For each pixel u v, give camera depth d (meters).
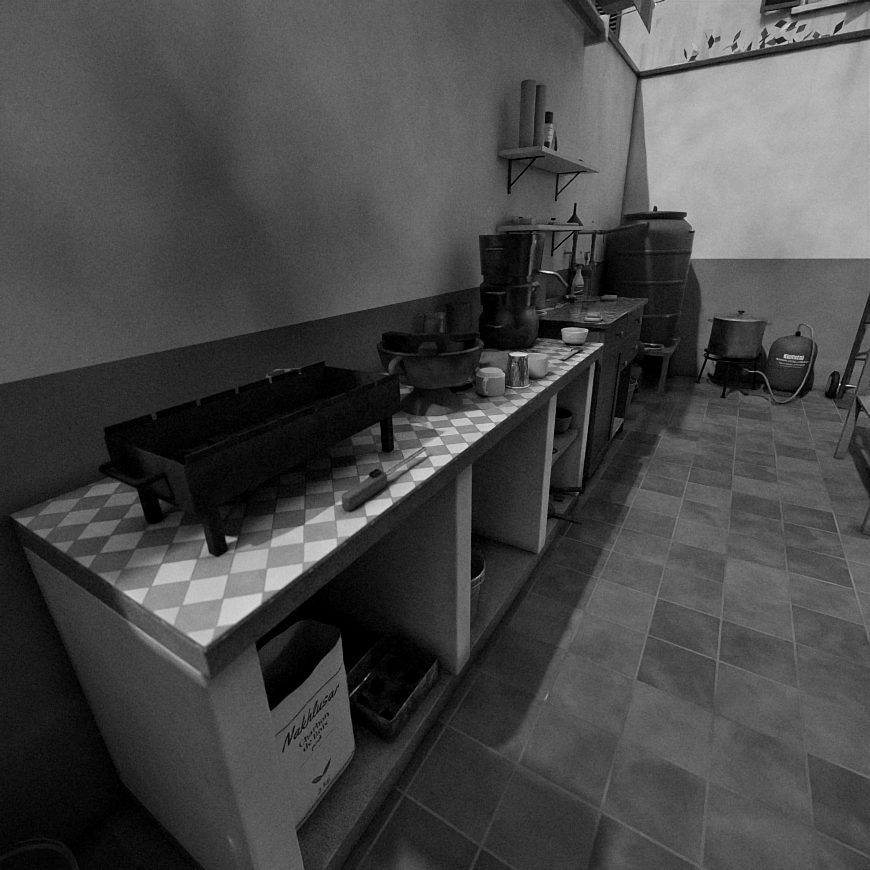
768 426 3.145
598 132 3.186
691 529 2.075
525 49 2.100
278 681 1.025
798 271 3.641
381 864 0.988
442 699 1.287
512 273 1.807
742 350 3.603
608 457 2.765
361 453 1.021
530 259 1.798
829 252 3.512
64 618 0.852
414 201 1.624
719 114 3.581
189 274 1.011
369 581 1.390
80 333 0.861
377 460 0.986
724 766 1.153
